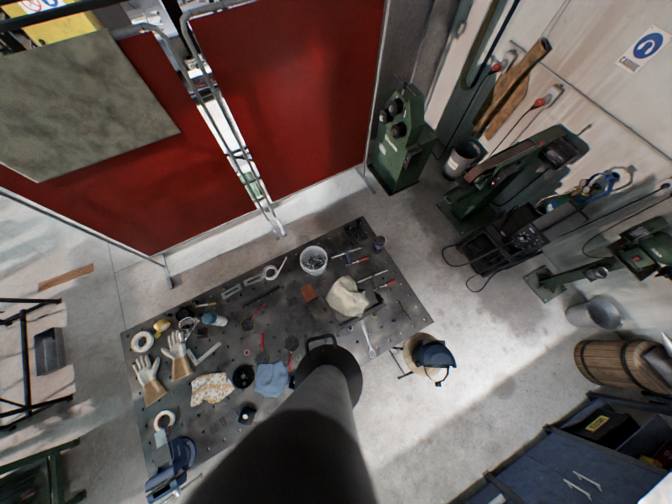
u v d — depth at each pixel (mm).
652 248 1642
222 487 142
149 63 1222
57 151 1308
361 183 3092
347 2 1417
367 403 2194
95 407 2192
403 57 2508
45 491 1819
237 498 131
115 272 2666
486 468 2017
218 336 1605
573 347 2360
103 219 1825
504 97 2310
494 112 2471
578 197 1931
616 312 2221
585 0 1614
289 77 1615
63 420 2156
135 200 1822
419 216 2910
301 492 135
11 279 2642
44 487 1828
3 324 2416
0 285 2617
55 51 1029
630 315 2224
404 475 2002
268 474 144
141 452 2068
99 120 1285
